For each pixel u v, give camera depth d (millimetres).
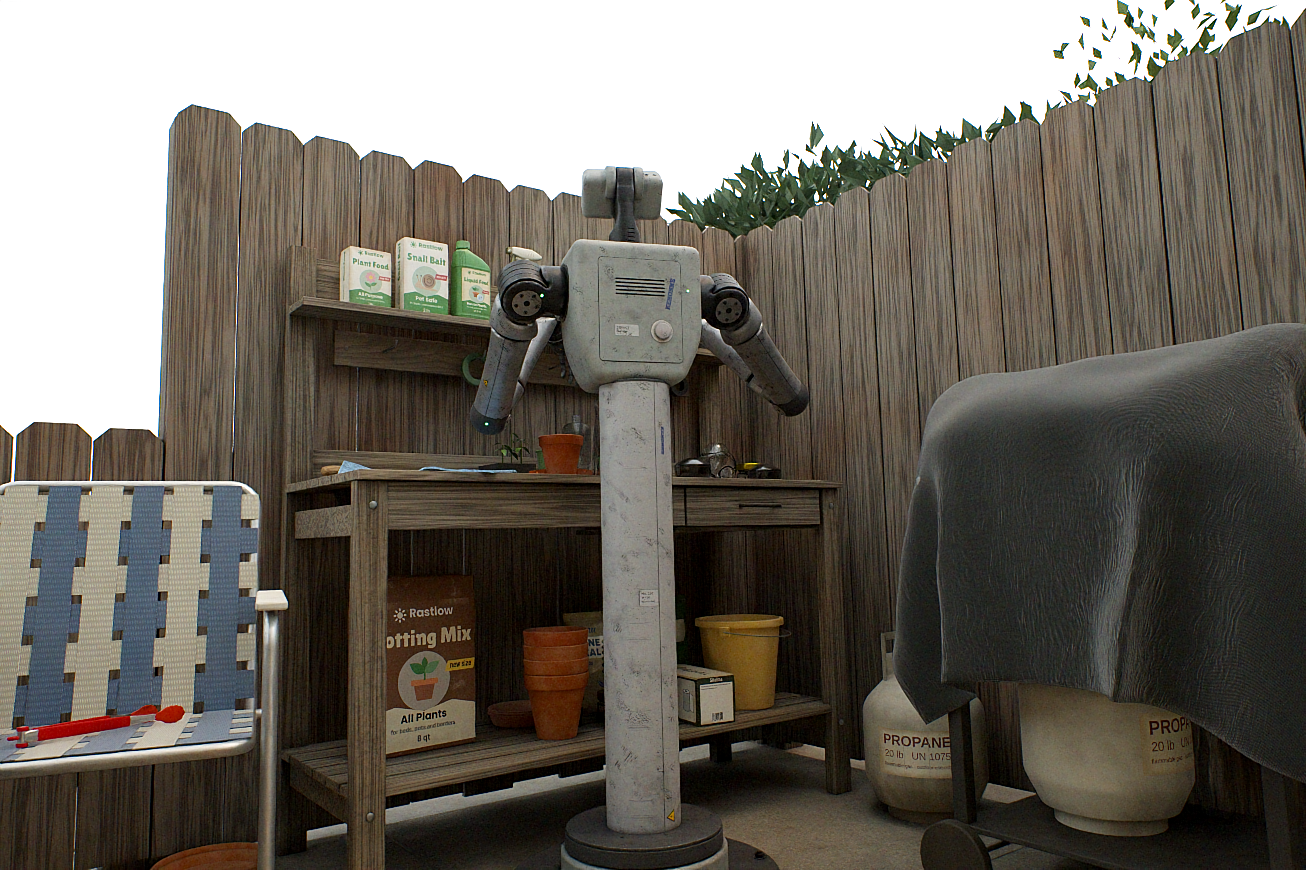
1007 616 1669
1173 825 1773
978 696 2511
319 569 2355
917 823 2281
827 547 2629
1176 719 1709
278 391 2341
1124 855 1618
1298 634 1322
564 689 2198
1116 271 2266
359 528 1841
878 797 2369
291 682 2209
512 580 2674
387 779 1878
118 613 1774
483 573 2622
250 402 2298
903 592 1884
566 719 2212
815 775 2761
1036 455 1646
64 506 1806
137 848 2055
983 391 1836
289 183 2413
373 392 2486
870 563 2830
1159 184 2197
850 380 2930
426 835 2284
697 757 3033
